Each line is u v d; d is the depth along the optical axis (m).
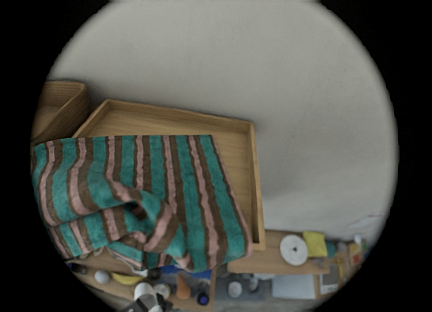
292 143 0.394
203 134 0.335
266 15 0.207
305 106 0.314
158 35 0.240
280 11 0.201
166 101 0.336
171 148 0.293
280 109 0.326
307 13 0.195
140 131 0.315
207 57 0.263
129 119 0.333
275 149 0.416
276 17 0.208
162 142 0.300
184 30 0.233
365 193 0.550
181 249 0.169
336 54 0.232
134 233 0.170
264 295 1.421
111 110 0.344
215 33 0.234
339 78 0.261
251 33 0.229
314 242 0.900
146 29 0.233
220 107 0.336
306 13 0.196
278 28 0.219
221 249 0.181
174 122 0.347
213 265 0.197
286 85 0.286
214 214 0.220
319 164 0.445
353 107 0.299
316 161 0.436
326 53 0.234
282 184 0.541
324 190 0.551
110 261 0.780
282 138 0.385
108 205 0.162
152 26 0.230
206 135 0.329
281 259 0.827
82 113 0.297
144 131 0.317
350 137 0.359
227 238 0.186
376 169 0.438
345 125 0.335
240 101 0.321
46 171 0.194
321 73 0.260
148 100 0.337
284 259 0.829
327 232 0.935
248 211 0.242
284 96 0.303
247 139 0.343
